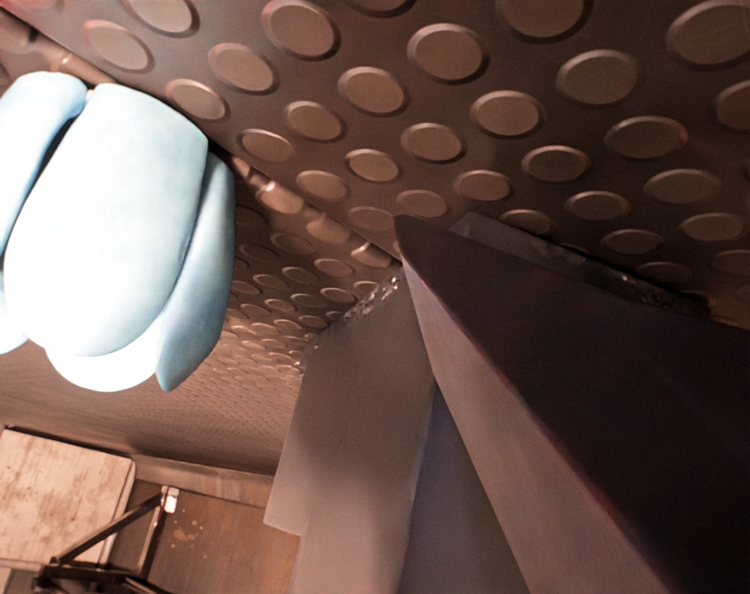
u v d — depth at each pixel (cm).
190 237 18.7
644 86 13.9
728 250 19.7
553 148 16.7
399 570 16.4
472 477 17.8
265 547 242.9
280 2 13.8
